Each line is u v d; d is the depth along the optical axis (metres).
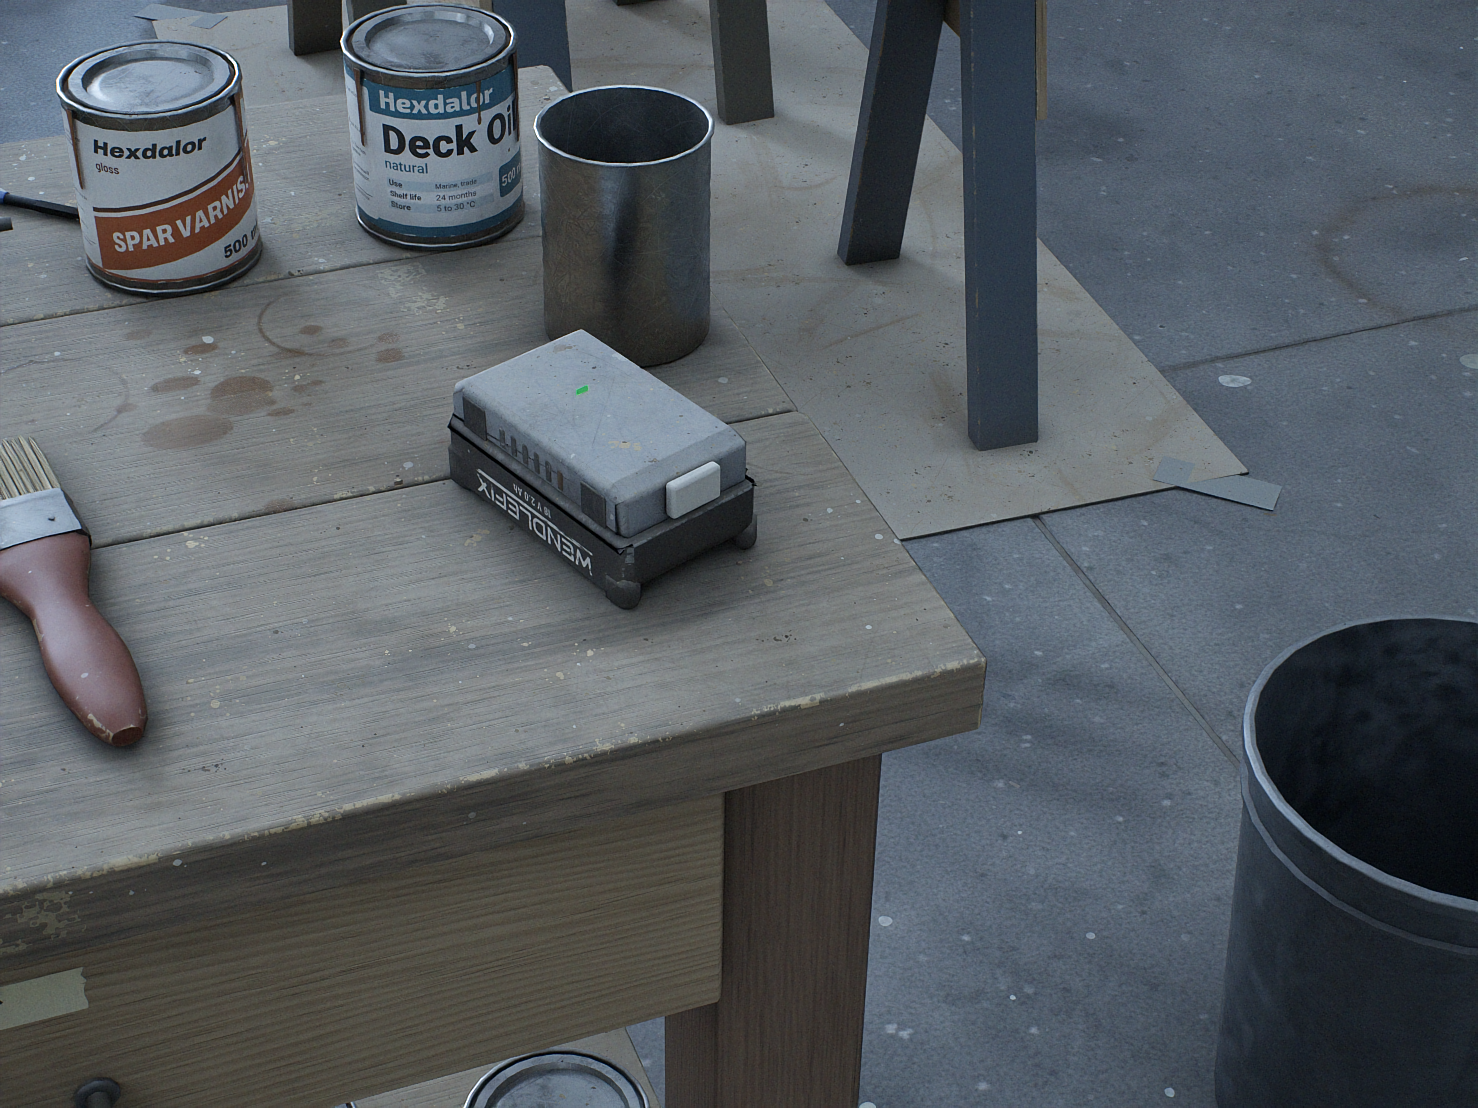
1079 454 2.538
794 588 0.992
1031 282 2.483
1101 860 2.043
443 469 1.060
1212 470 2.517
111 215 1.154
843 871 1.042
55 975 0.890
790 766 0.950
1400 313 2.797
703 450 0.975
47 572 0.968
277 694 0.931
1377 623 1.732
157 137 1.126
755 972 1.060
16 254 1.211
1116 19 3.464
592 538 0.972
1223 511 2.465
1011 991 1.918
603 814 0.928
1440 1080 1.612
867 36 3.403
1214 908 1.998
